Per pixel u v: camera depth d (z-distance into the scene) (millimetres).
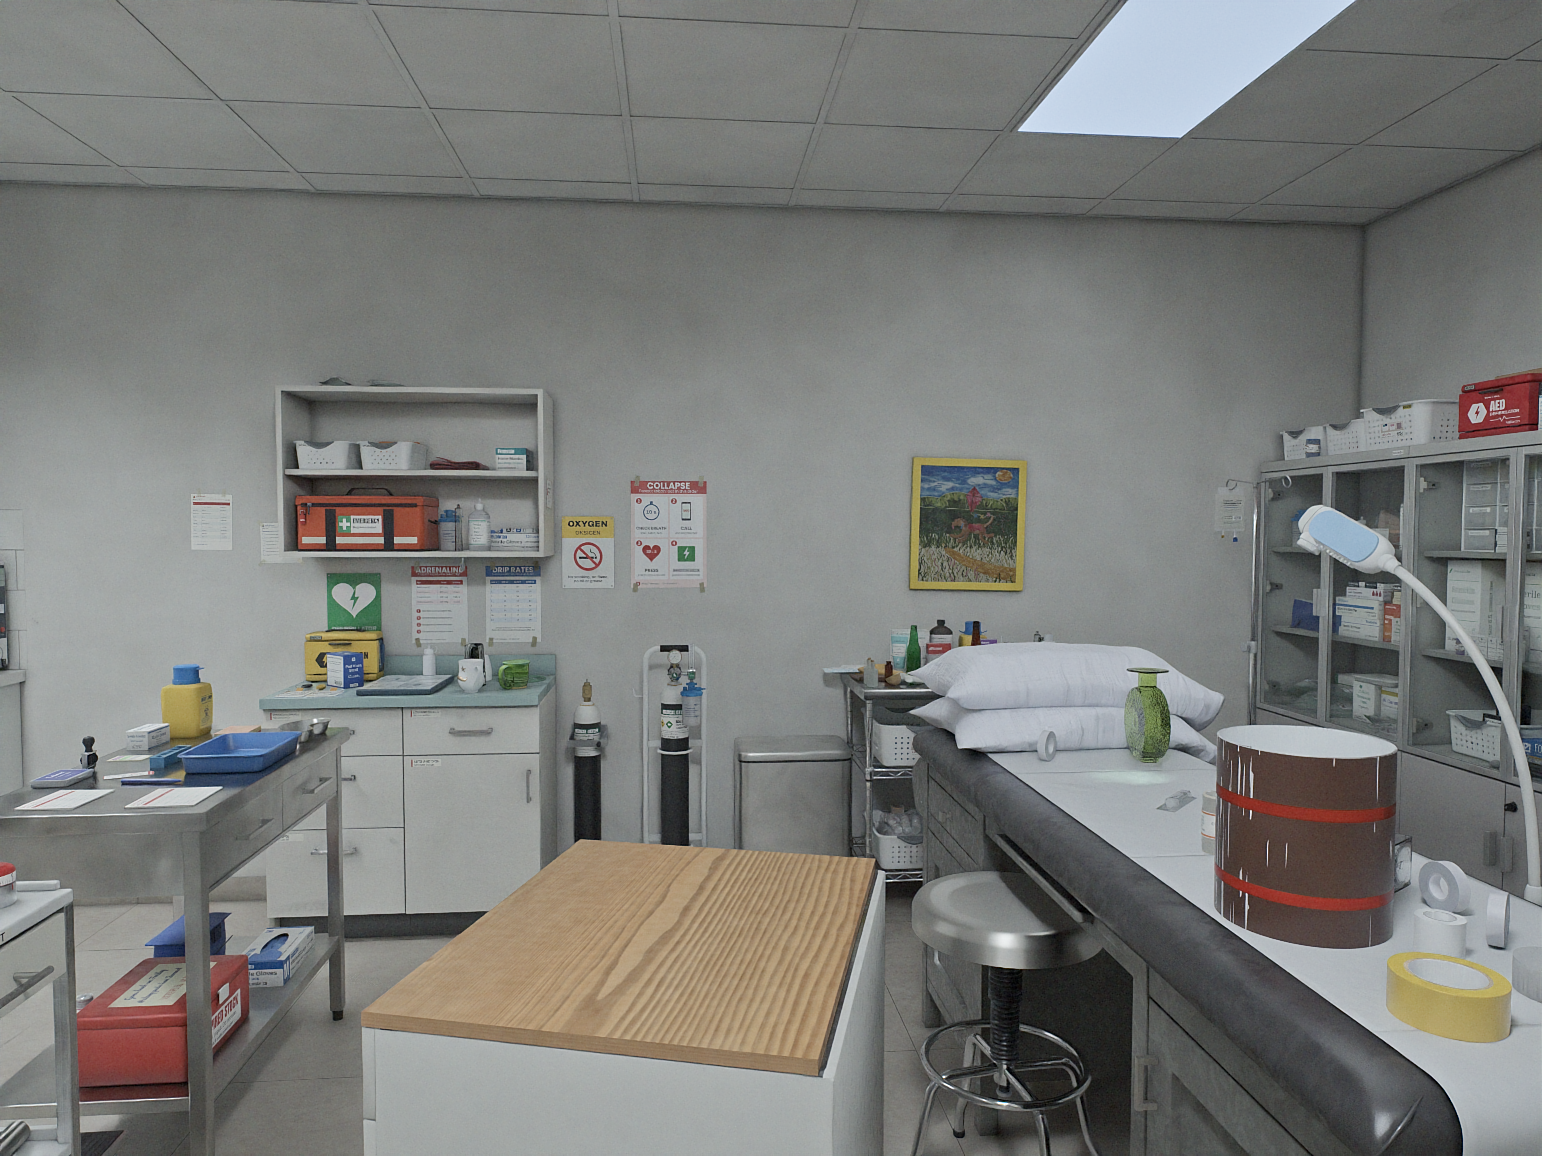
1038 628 4125
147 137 3267
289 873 3425
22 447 3731
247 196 3765
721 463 3974
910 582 4045
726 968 1463
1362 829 1324
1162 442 4139
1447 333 3731
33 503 3743
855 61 2735
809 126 3165
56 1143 1625
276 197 3775
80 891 2043
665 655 3987
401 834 3454
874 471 4033
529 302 3878
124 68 2781
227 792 2192
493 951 1519
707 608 3995
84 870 2042
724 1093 1236
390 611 3881
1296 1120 1158
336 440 3821
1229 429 4163
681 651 3794
